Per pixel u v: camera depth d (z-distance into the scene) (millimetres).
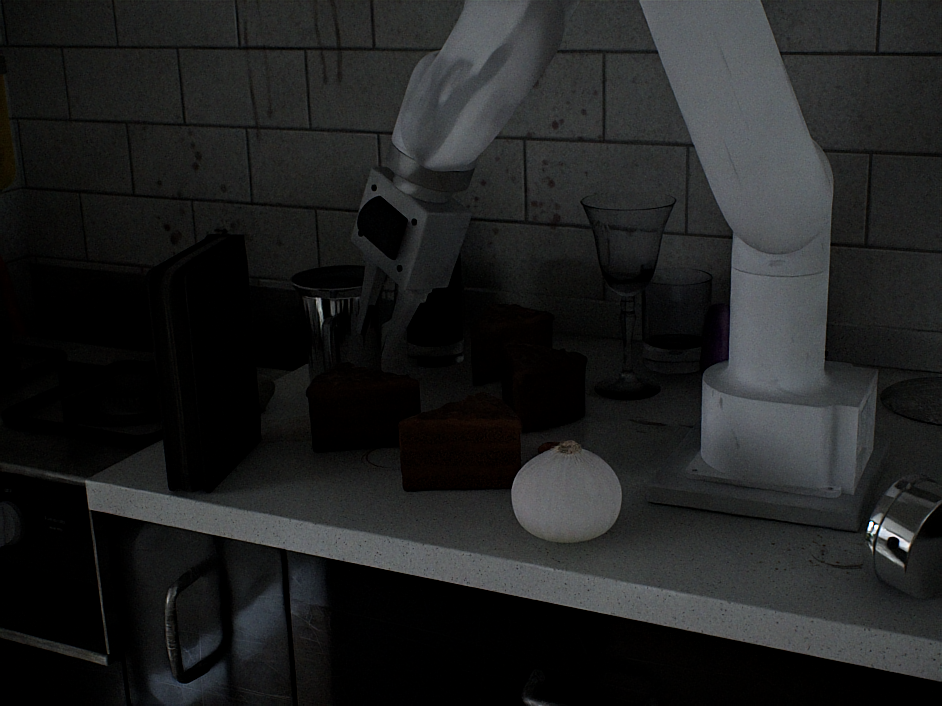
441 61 1054
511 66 1045
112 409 1506
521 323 1447
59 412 1508
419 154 1085
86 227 1919
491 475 1162
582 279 1594
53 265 1964
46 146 1909
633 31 1480
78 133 1876
